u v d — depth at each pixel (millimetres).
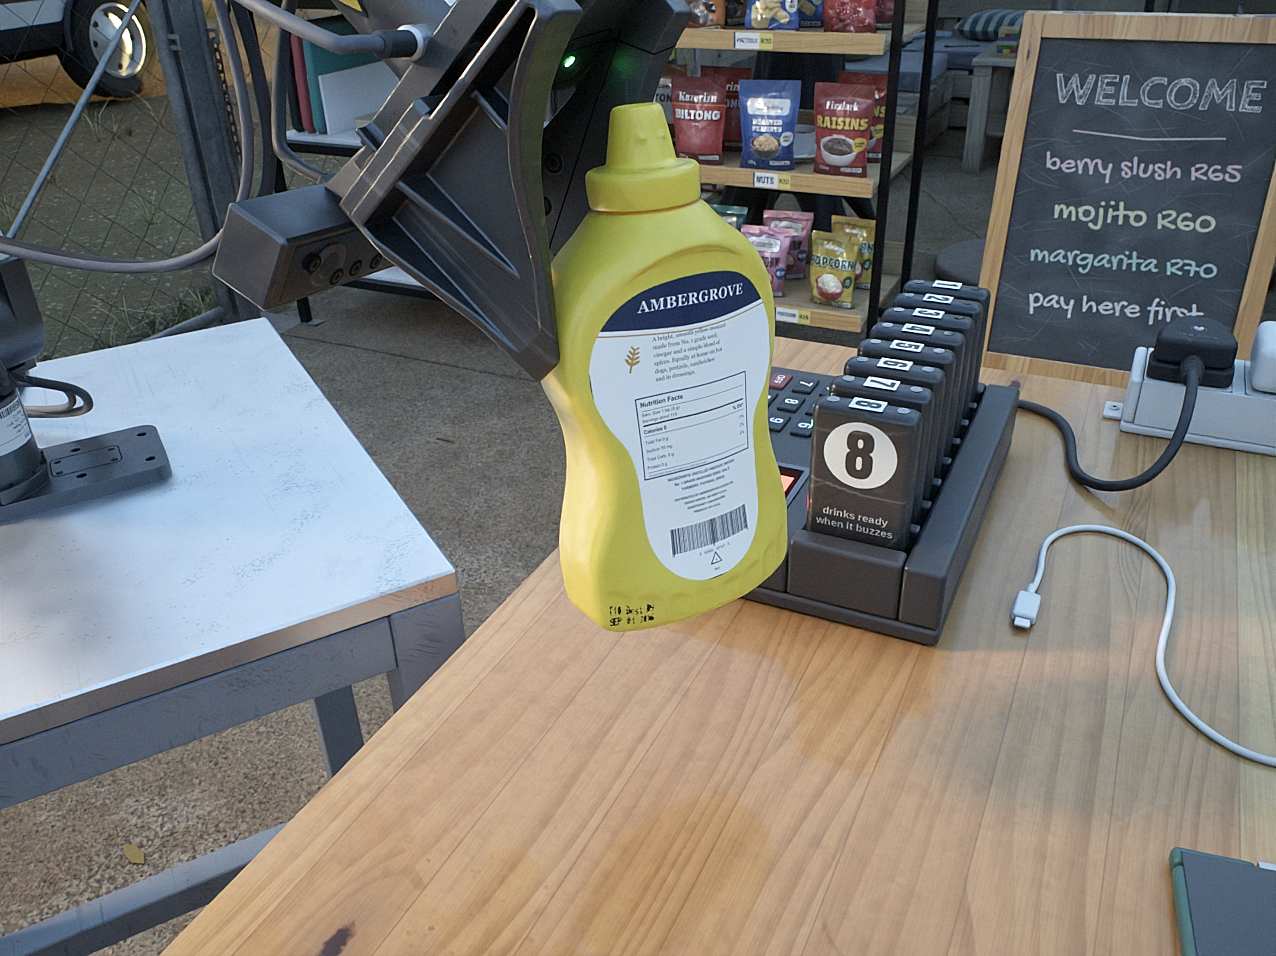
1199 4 3265
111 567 578
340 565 573
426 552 582
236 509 628
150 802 1460
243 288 369
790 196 4111
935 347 574
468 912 396
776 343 868
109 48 2471
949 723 476
